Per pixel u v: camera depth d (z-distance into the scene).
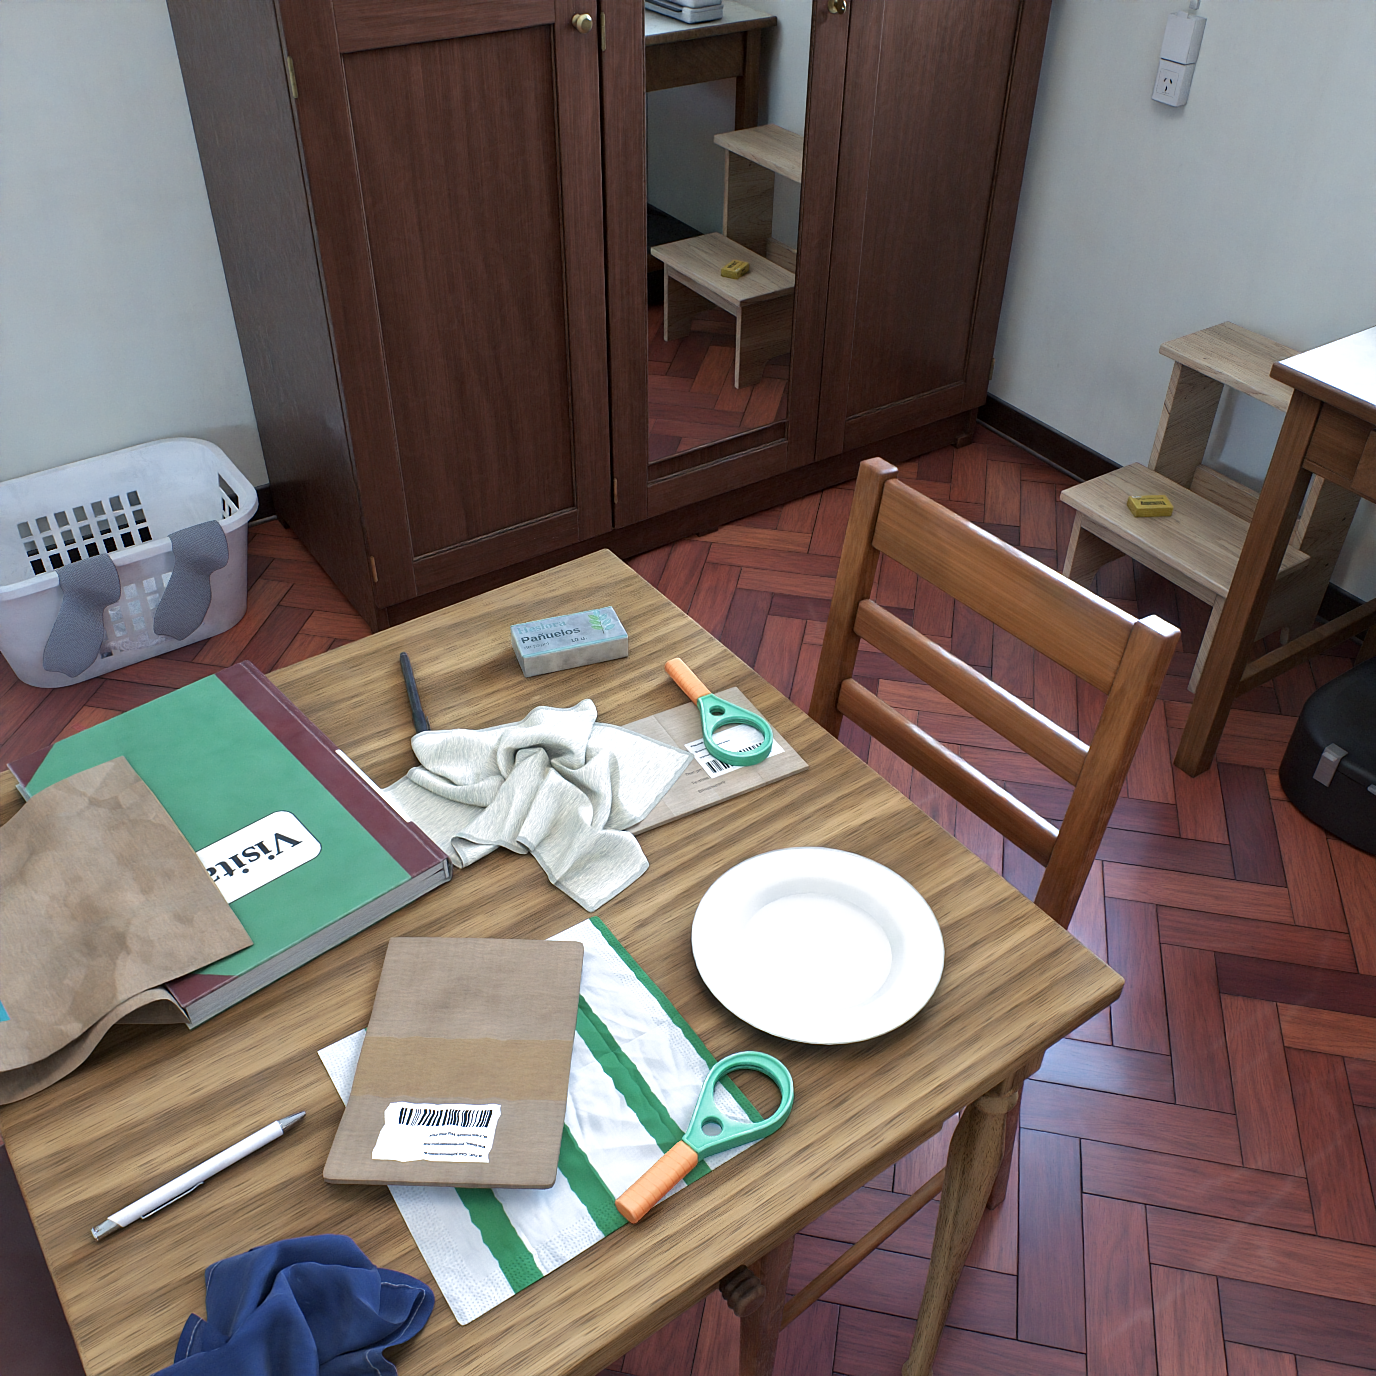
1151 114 2.563
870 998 0.973
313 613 2.600
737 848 1.099
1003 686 2.449
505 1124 0.884
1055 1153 1.708
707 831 1.114
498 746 1.173
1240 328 2.490
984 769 2.273
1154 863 2.107
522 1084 0.912
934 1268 1.280
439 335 2.200
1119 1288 1.571
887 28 2.374
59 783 1.103
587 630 1.288
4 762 2.257
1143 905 2.038
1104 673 1.160
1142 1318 1.544
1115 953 1.964
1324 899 2.052
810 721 1.226
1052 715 2.387
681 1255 0.827
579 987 0.976
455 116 2.018
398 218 2.053
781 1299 1.281
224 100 2.141
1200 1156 1.707
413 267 2.110
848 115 2.416
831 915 1.037
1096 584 2.715
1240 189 2.460
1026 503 2.953
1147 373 2.782
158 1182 0.861
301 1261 0.799
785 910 1.041
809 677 2.463
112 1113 0.900
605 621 1.299
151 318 2.509
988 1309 1.550
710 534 2.839
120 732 1.160
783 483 2.885
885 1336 1.524
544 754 1.142
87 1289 0.806
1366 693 2.204
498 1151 0.863
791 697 2.417
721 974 0.977
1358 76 2.210
